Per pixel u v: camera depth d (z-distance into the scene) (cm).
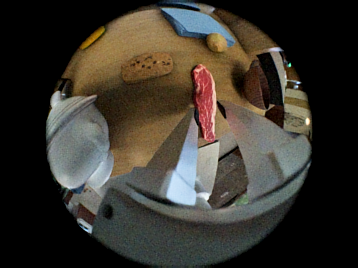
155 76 8.7
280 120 129.0
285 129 110.9
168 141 5.1
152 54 6.8
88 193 76.6
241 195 60.3
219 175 106.9
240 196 59.8
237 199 58.5
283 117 110.6
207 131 13.0
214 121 12.9
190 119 6.8
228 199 65.7
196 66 9.8
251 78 8.8
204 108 11.6
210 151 28.4
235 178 89.2
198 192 23.1
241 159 116.7
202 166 29.4
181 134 5.1
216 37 5.4
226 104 6.4
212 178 34.5
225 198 68.8
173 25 5.2
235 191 71.0
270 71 12.1
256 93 9.4
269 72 13.1
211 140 13.8
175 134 5.5
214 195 79.2
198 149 26.3
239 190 69.3
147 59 6.9
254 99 10.8
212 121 12.8
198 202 20.7
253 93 10.1
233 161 121.4
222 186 87.1
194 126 7.2
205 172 31.1
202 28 5.3
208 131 13.1
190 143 5.0
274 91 16.4
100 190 18.6
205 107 11.6
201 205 19.4
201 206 19.0
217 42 6.2
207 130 13.0
